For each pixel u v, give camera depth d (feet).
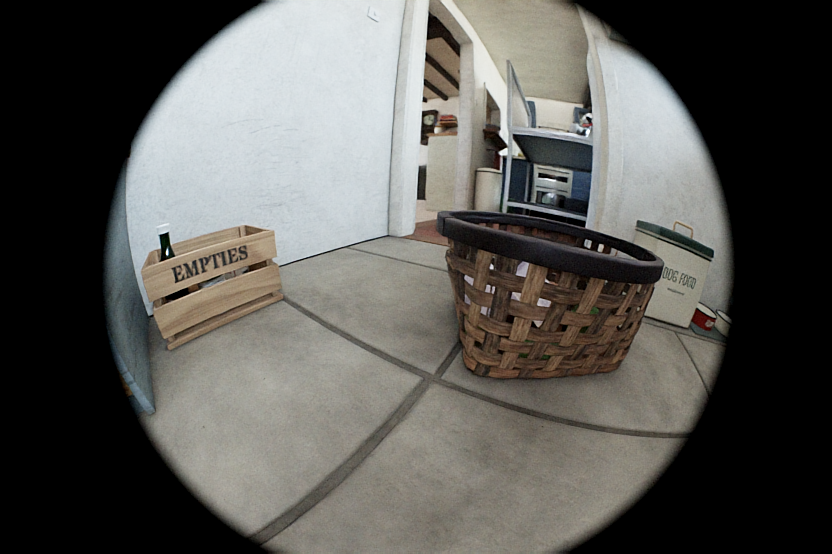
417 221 5.690
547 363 0.950
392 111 3.195
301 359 1.081
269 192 2.006
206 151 1.245
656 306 1.443
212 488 0.296
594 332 0.818
